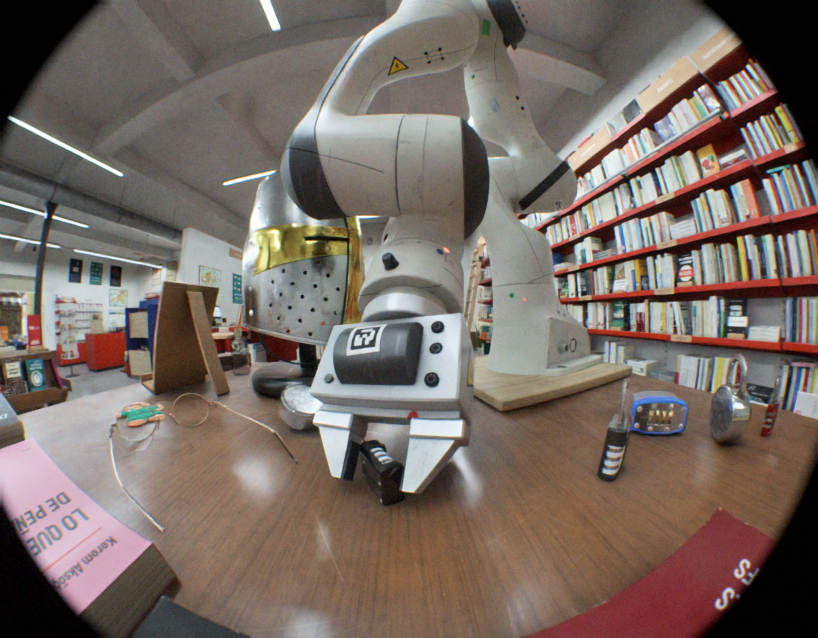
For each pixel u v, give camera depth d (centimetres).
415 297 18.1
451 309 20.2
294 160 17.2
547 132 246.3
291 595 6.0
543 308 36.6
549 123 236.0
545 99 207.4
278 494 13.4
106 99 80.1
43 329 236.9
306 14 103.2
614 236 180.5
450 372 14.0
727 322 68.4
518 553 8.1
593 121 164.2
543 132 254.7
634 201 131.1
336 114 18.1
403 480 12.8
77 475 6.5
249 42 114.1
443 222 20.7
